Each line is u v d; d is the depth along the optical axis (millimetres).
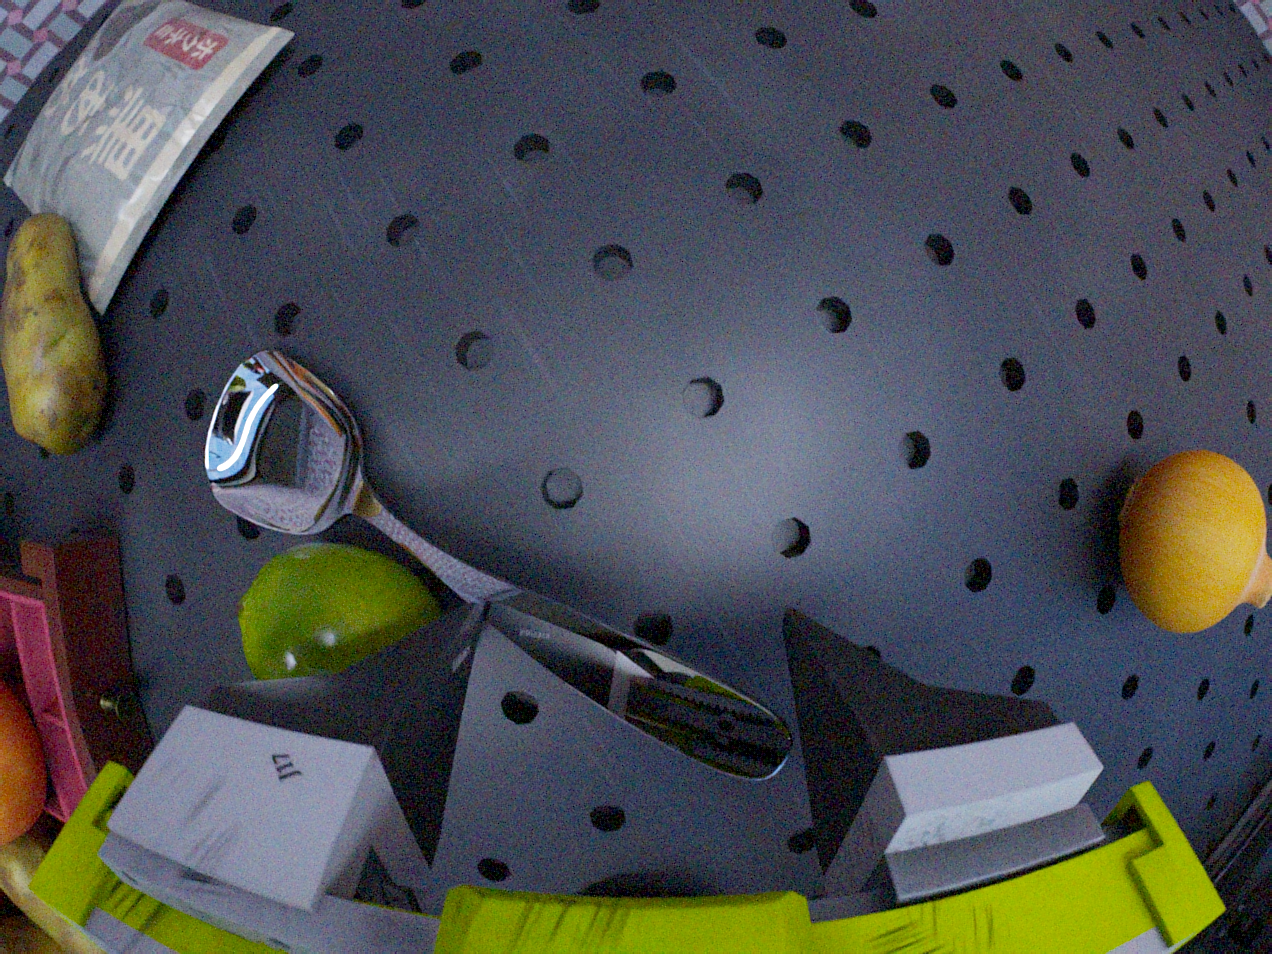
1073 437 180
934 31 176
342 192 175
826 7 176
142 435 176
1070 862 58
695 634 180
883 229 178
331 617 126
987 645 181
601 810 193
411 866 79
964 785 66
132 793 54
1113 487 181
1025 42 177
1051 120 178
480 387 177
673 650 180
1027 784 64
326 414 173
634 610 179
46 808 150
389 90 174
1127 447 181
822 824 93
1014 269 179
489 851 181
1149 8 176
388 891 64
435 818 94
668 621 192
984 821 65
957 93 177
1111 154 178
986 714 81
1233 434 182
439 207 176
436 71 174
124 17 143
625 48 175
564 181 176
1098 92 177
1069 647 182
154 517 177
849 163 177
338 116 174
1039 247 179
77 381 144
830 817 90
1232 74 178
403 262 176
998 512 180
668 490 179
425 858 86
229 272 175
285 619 122
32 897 108
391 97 174
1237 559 116
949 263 180
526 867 181
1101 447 181
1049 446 180
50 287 131
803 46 176
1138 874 51
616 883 182
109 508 176
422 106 175
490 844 181
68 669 137
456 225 176
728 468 179
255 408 173
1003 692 182
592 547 179
